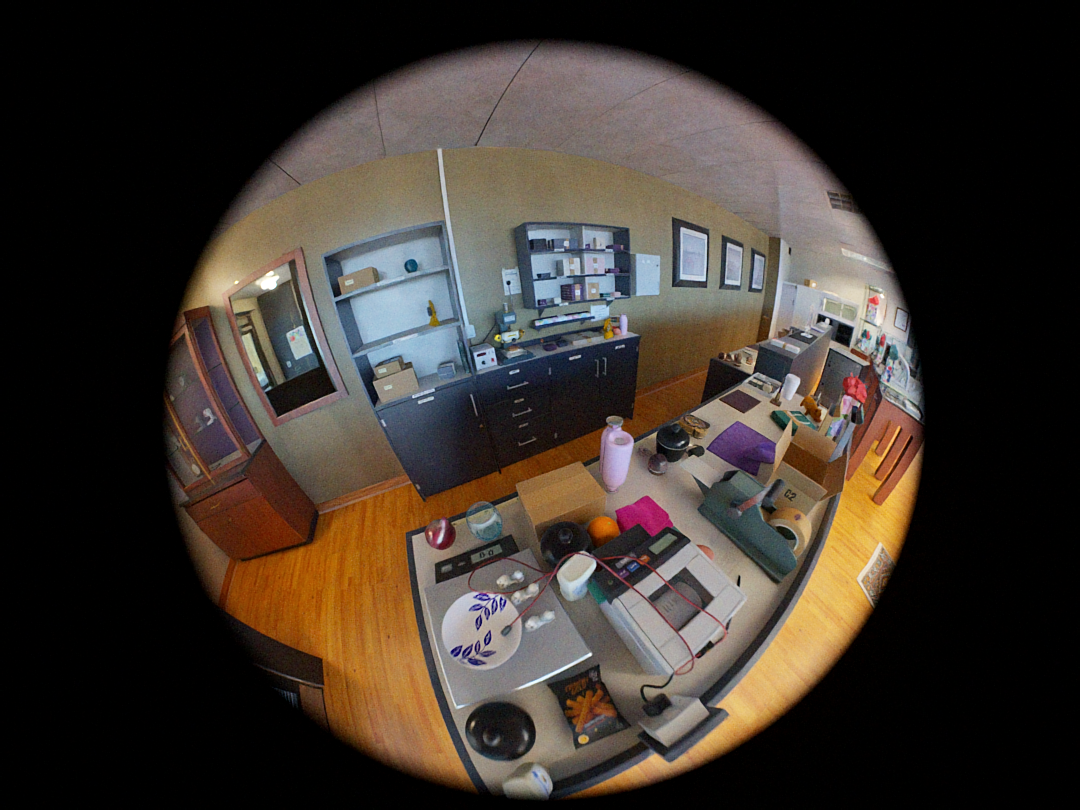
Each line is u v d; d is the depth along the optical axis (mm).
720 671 235
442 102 491
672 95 426
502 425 1801
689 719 129
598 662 313
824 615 553
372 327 1332
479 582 432
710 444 764
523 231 1339
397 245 1160
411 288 1339
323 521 1594
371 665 736
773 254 2850
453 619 348
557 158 1240
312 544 1378
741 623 299
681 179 1513
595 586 364
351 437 1594
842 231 1026
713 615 255
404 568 1307
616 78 390
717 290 2683
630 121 747
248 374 951
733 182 1248
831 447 443
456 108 566
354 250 940
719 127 564
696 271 2317
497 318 1622
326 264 831
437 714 580
